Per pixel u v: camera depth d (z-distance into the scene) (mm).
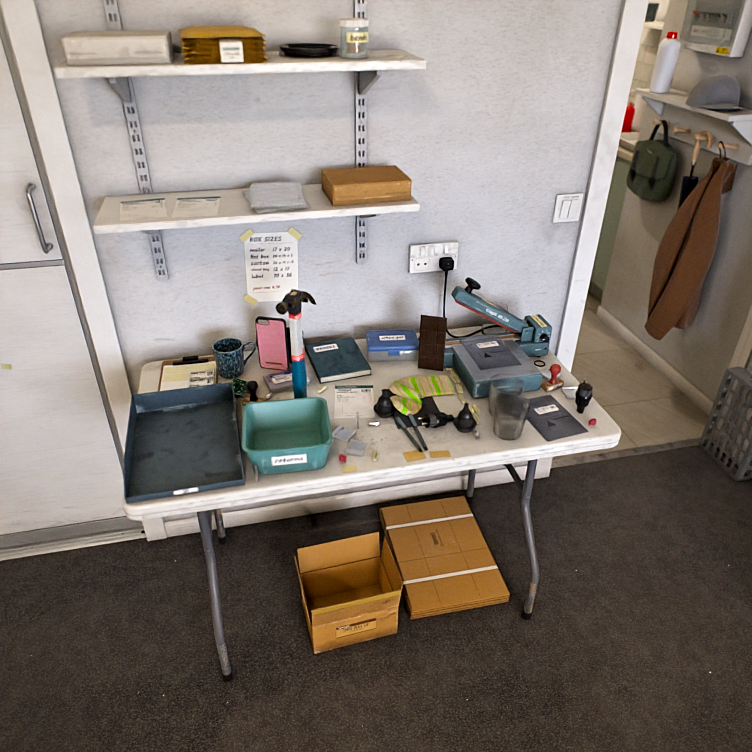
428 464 1468
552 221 1919
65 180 1539
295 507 2303
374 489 2355
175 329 1834
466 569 2073
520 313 2081
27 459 2026
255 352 1880
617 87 1727
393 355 1817
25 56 1388
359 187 1521
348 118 1628
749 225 2529
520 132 1751
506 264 1968
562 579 2096
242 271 1786
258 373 1784
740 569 2136
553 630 1935
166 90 1501
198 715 1709
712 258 2694
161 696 1753
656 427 2792
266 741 1653
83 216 1593
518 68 1657
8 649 1870
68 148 1504
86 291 1697
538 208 1889
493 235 1904
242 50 1305
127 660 1843
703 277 2717
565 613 1986
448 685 1785
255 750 1634
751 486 2478
